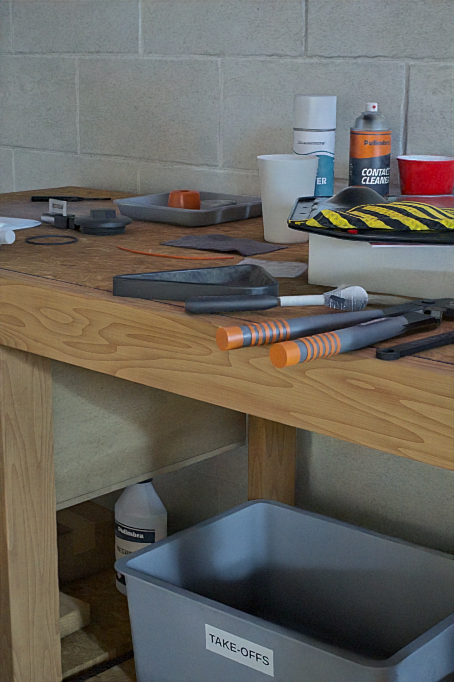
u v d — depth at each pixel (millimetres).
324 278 1457
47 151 2549
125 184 2396
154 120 2308
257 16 2089
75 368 1751
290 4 2034
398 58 1908
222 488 2357
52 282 1467
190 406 1950
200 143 2236
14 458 1644
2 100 2619
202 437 1985
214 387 1270
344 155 2014
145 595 1734
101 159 2433
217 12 2150
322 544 1936
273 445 2066
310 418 1185
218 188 2224
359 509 2124
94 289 1427
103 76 2385
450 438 1075
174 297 1365
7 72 2591
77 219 1839
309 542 1953
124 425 1846
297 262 1614
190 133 2249
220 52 2162
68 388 1748
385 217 1370
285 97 2077
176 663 1727
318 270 1460
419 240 1303
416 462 2021
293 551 1977
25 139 2588
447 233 1330
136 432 1868
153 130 2315
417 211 1384
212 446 2008
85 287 1438
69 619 1955
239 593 1990
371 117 1810
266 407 1224
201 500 2405
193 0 2184
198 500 2411
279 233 1760
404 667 1528
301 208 1552
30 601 1711
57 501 1770
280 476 2096
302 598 1977
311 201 1630
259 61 2103
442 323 1265
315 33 2008
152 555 1812
